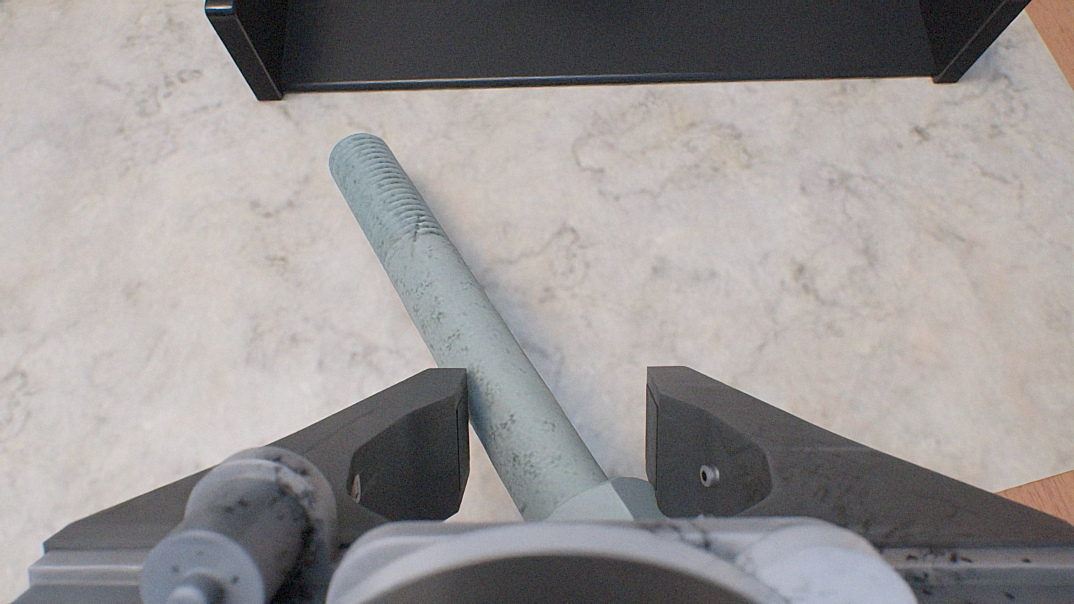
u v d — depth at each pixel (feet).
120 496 0.673
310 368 0.715
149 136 0.800
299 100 0.817
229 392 0.706
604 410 0.703
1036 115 0.818
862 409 0.706
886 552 0.267
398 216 0.629
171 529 0.288
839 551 0.188
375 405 0.441
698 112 0.816
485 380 0.525
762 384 0.713
